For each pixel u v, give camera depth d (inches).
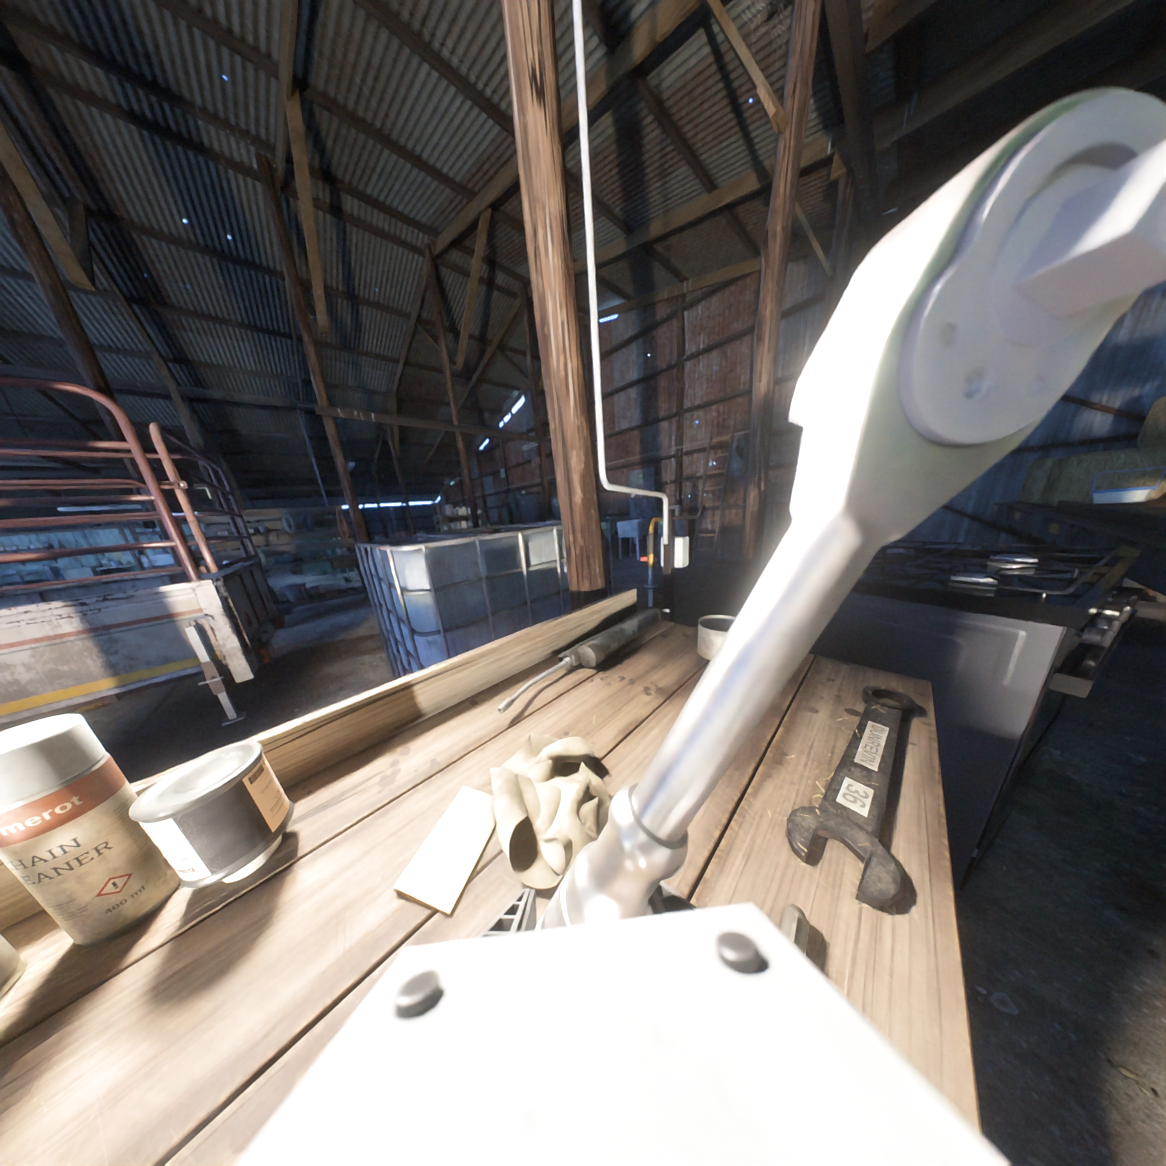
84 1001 9.53
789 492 188.22
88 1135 7.32
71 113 111.59
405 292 205.40
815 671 22.98
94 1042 8.71
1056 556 39.75
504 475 410.28
